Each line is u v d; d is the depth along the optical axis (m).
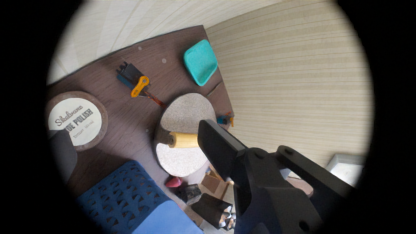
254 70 0.561
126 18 0.079
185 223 0.127
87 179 0.116
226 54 0.579
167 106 0.228
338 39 0.291
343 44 0.289
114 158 0.151
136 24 0.103
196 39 0.302
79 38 0.060
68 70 0.093
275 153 0.053
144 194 0.111
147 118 0.201
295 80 0.482
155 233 0.090
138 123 0.187
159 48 0.213
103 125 0.124
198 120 0.304
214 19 0.323
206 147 0.071
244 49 0.516
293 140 0.721
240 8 0.268
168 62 0.234
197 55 0.303
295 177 1.015
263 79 0.568
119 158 0.157
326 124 0.518
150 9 0.087
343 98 0.395
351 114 0.407
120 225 0.077
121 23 0.082
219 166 0.059
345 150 0.530
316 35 0.328
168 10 0.110
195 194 0.251
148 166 0.199
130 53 0.168
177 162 0.246
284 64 0.466
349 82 0.346
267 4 0.319
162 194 0.119
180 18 0.165
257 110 0.720
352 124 0.427
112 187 0.120
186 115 0.267
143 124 0.194
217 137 0.060
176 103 0.242
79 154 0.112
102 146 0.138
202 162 0.324
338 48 0.307
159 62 0.216
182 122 0.258
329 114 0.478
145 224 0.083
